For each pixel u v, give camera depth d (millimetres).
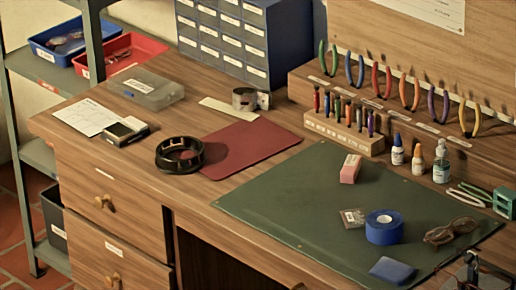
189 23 3667
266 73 3624
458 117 3271
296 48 3560
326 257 2975
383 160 3275
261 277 3612
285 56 3542
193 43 3688
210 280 3481
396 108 3317
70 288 4296
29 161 4102
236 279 3547
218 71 3654
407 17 3318
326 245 3010
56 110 3535
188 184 3235
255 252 3049
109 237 3529
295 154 3305
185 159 3257
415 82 3255
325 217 3093
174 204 3197
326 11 3527
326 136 3369
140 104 3538
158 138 3403
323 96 3418
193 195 3198
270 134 3384
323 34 3567
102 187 3456
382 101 3346
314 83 3431
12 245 4494
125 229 3457
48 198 4253
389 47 3399
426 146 3235
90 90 3608
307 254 2987
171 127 3441
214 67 3668
